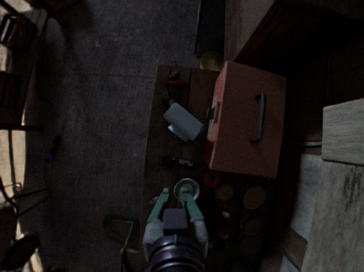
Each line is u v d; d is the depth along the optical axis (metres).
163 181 0.467
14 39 1.018
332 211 0.094
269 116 0.345
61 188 1.304
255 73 0.351
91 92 1.368
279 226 0.410
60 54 1.389
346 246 0.078
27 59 1.155
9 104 1.078
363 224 0.071
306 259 0.106
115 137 1.346
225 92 0.347
